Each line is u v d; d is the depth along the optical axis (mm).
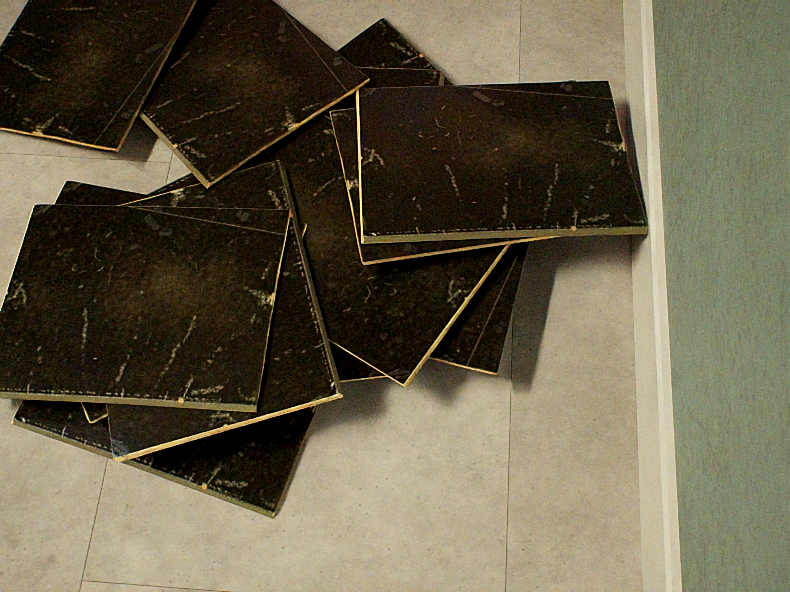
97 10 901
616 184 762
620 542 696
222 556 695
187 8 886
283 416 736
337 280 745
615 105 864
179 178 810
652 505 669
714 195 596
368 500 711
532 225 736
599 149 784
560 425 735
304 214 777
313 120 820
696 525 589
